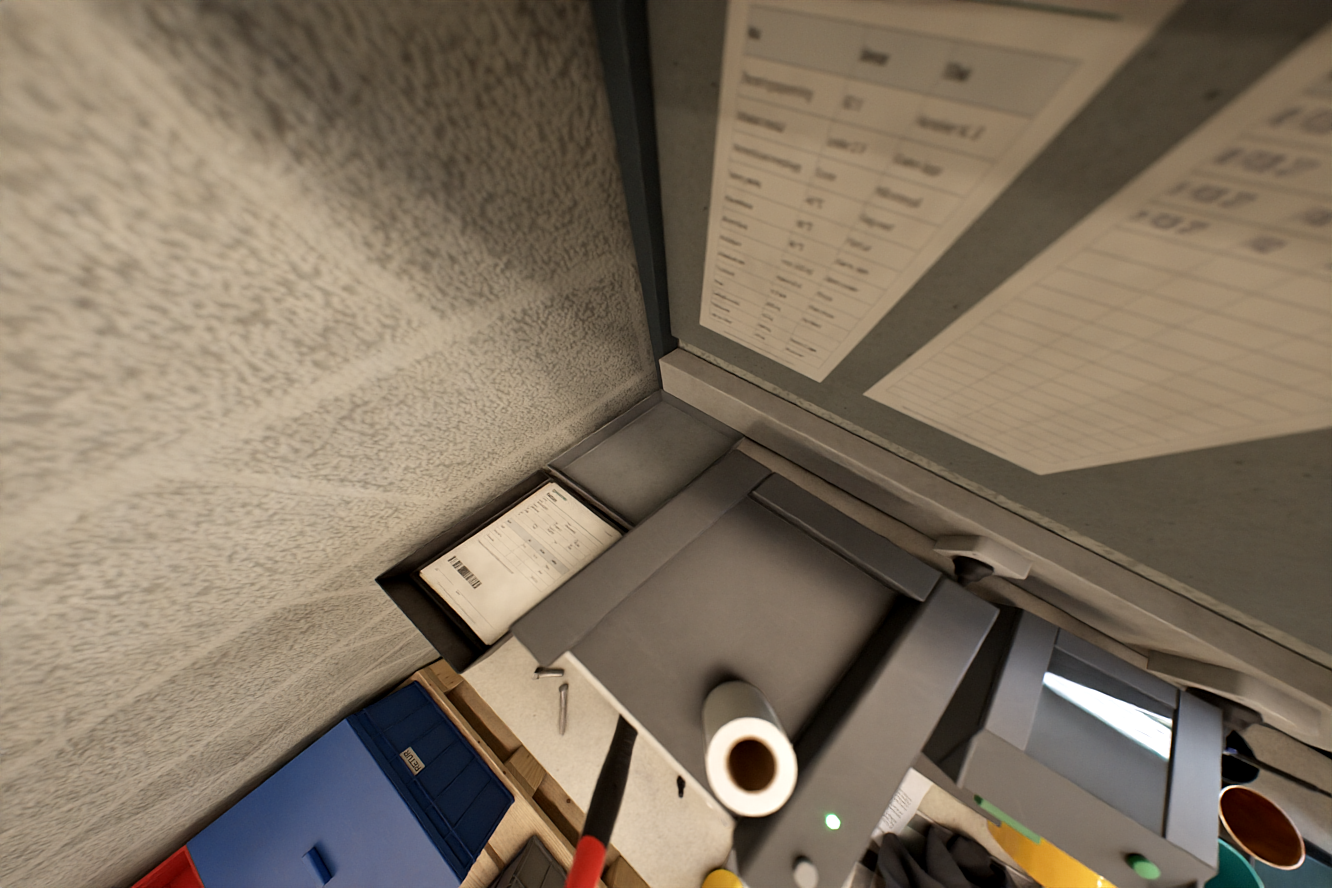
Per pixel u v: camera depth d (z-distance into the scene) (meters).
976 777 0.263
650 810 0.351
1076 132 0.126
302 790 0.700
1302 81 0.096
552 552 0.486
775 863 0.195
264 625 0.379
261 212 0.157
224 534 0.264
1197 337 0.154
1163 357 0.167
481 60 0.169
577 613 0.263
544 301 0.308
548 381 0.400
